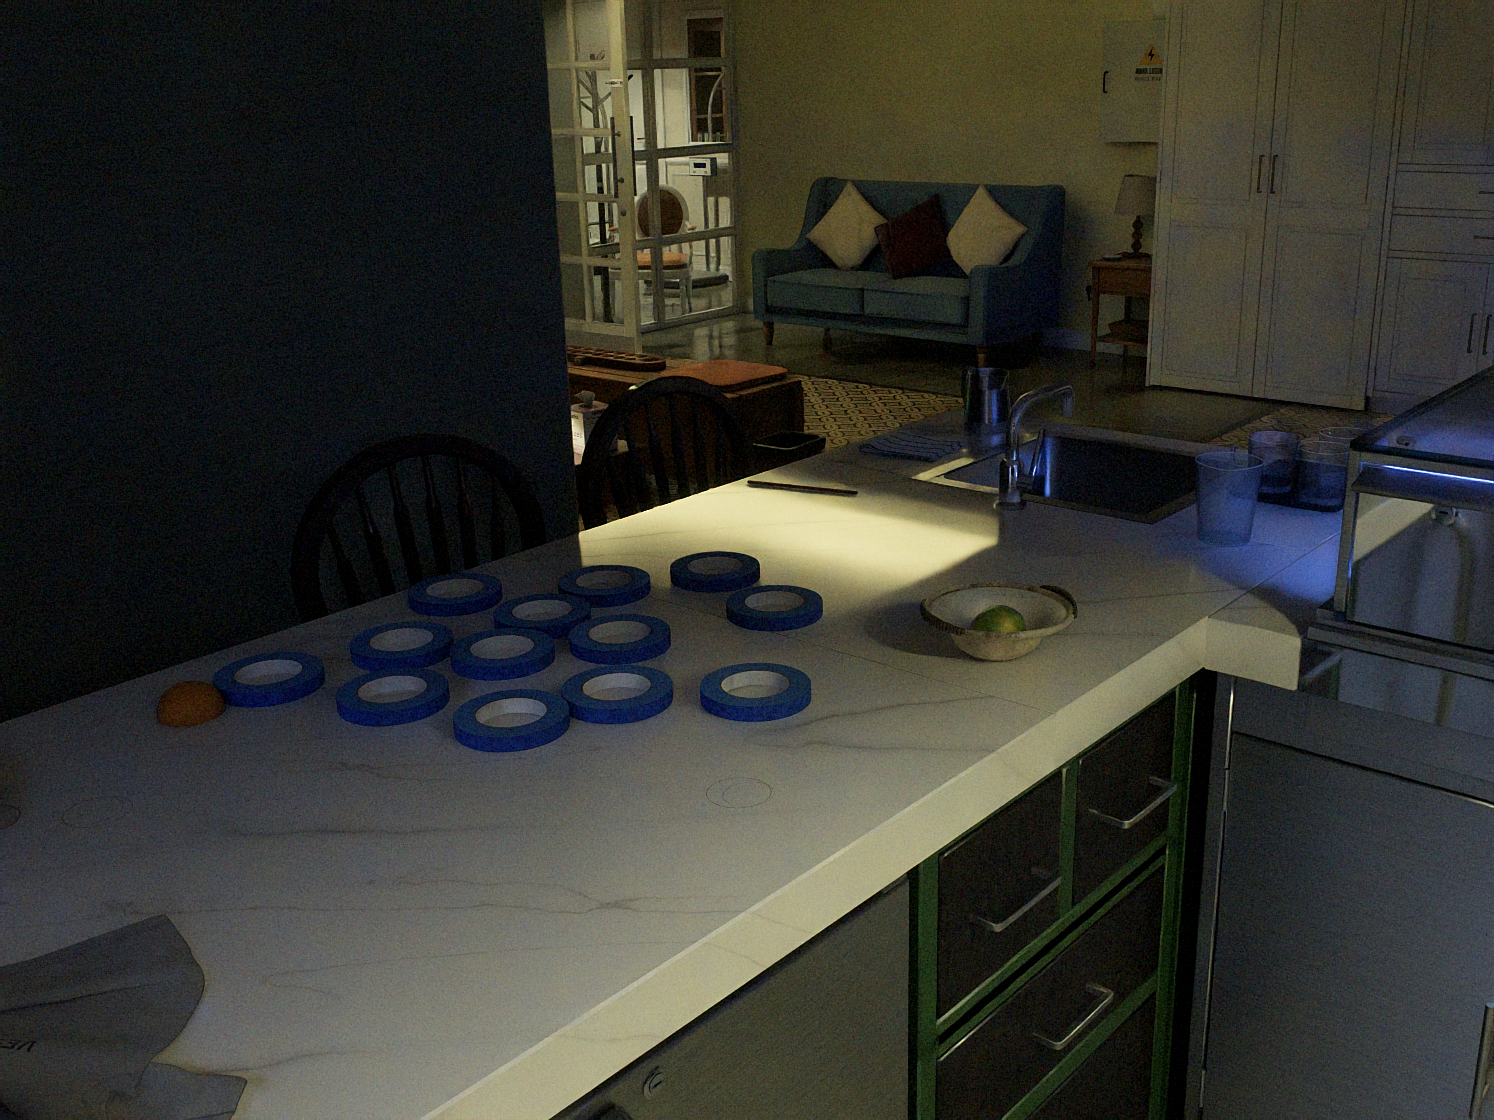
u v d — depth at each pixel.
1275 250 6.873
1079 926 1.834
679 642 1.845
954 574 2.058
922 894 1.529
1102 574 2.040
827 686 1.702
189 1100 1.035
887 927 1.489
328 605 3.340
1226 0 6.730
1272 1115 2.038
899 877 1.497
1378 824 1.827
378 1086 1.052
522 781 1.497
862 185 8.799
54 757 1.581
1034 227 7.989
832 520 2.315
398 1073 1.065
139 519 2.965
